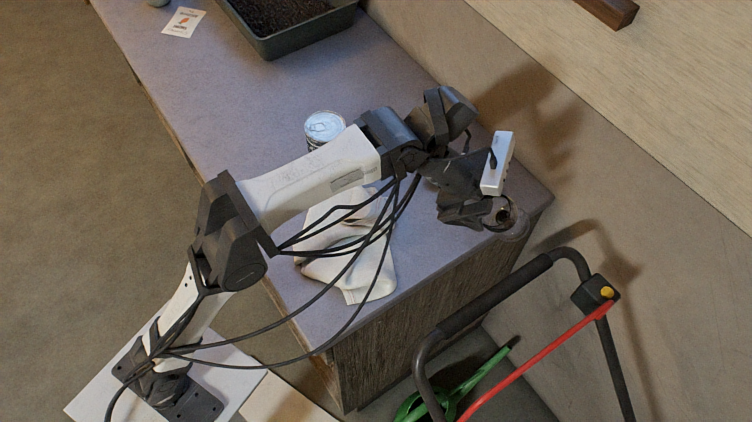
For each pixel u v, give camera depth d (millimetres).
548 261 925
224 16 1476
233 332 1856
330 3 1508
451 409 1565
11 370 1775
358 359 1235
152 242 2042
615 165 981
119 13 1473
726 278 895
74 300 1910
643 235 1007
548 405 1735
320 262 1048
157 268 1983
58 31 2672
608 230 1082
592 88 942
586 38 901
